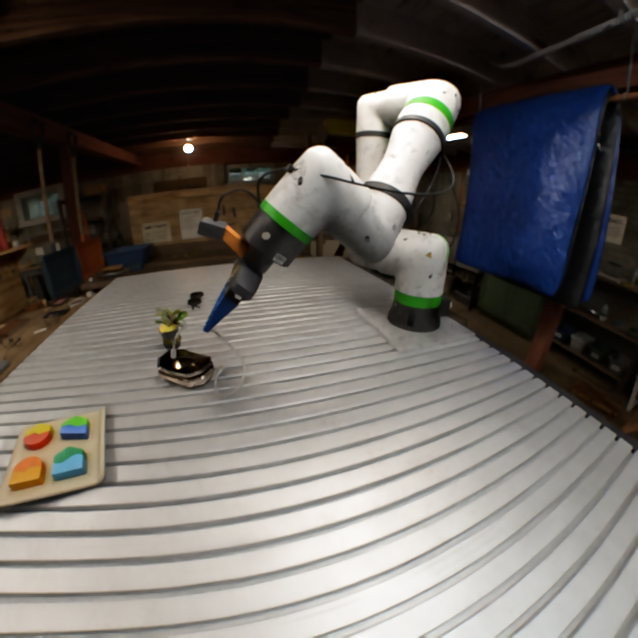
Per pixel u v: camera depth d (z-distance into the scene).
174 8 0.643
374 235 0.443
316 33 1.080
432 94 0.470
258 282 0.429
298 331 0.738
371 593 0.204
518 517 0.259
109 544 0.217
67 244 3.061
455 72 1.360
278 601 0.196
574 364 2.110
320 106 1.968
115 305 0.909
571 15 0.581
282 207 0.383
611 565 0.171
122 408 0.432
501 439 0.385
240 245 0.428
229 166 3.780
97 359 0.577
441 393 0.504
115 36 0.822
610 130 0.645
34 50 0.702
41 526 0.207
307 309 0.887
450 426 0.424
